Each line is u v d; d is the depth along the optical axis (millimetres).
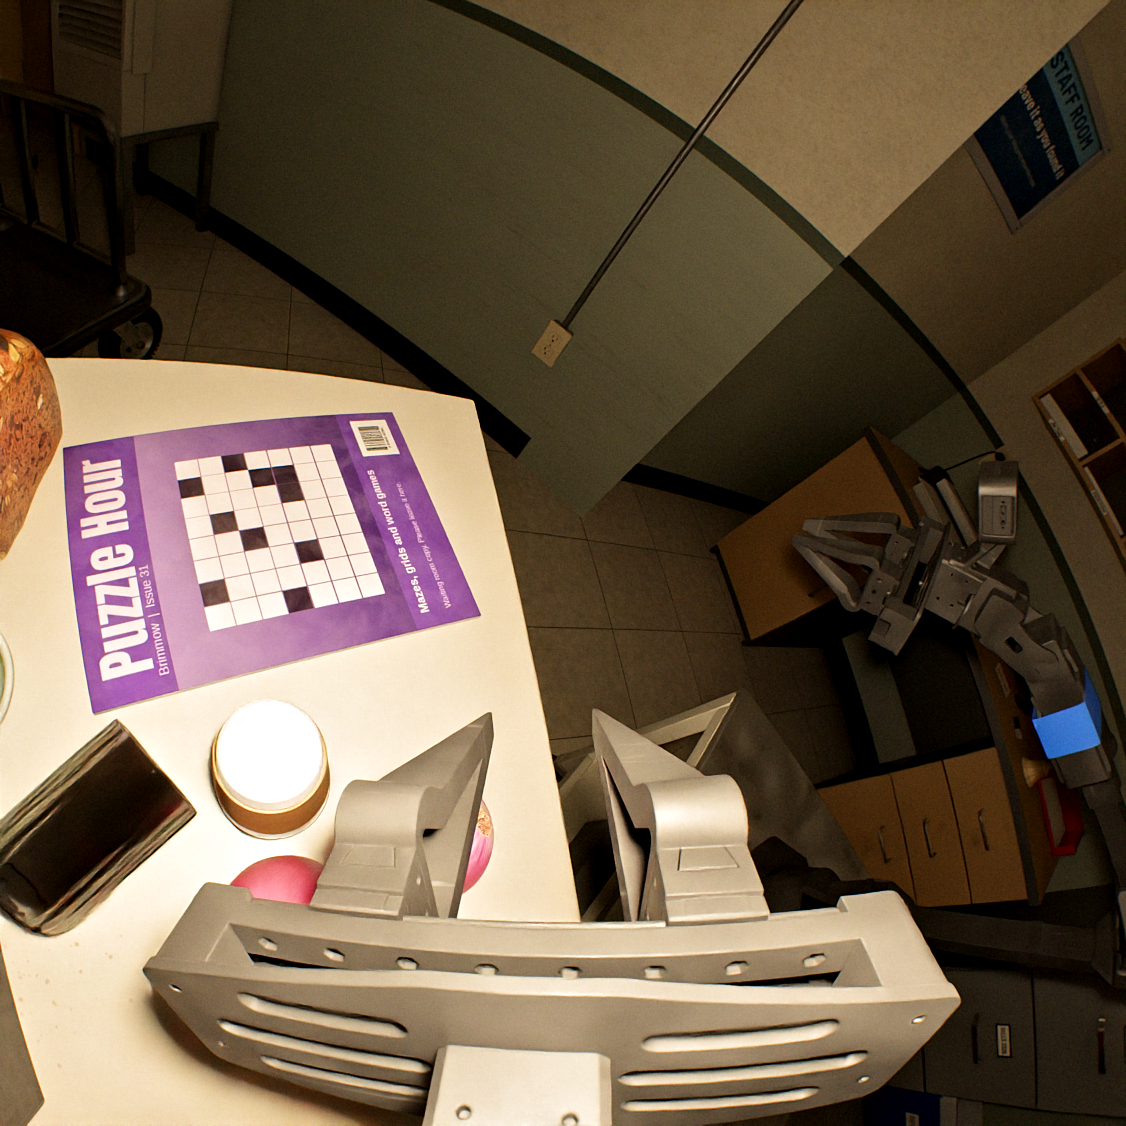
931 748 1409
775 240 754
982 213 656
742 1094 76
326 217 1248
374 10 717
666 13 523
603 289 1040
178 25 742
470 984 64
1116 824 214
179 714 287
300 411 397
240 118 1081
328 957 92
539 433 1448
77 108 541
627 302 1032
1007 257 745
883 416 1424
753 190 706
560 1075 65
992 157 520
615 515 1649
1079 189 496
